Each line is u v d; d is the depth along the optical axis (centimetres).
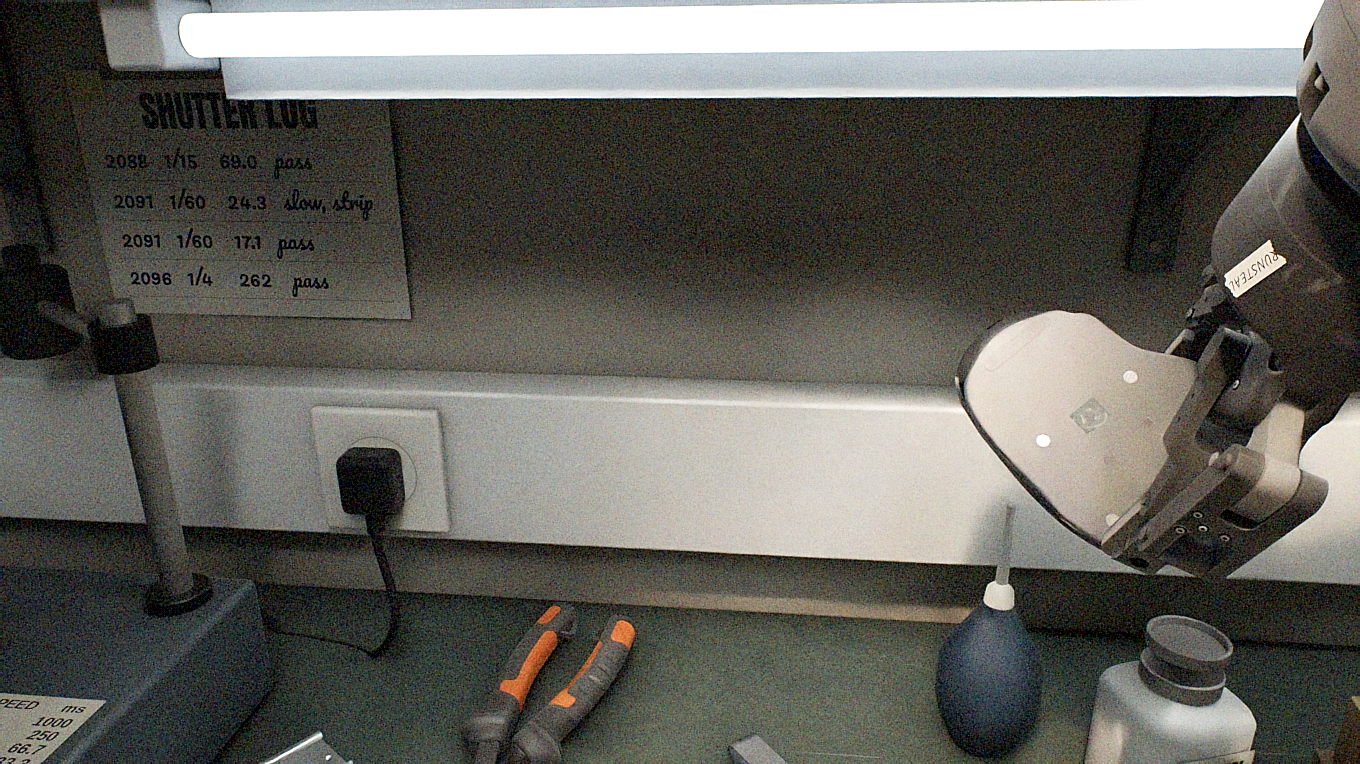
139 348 44.7
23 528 69.0
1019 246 53.7
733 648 59.9
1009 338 38.2
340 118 55.2
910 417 53.1
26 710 41.7
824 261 55.3
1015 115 51.3
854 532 56.1
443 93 37.0
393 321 59.8
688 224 55.5
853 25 32.1
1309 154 23.2
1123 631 61.5
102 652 46.0
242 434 58.6
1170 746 43.1
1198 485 27.1
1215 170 51.1
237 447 59.0
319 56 37.0
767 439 54.6
